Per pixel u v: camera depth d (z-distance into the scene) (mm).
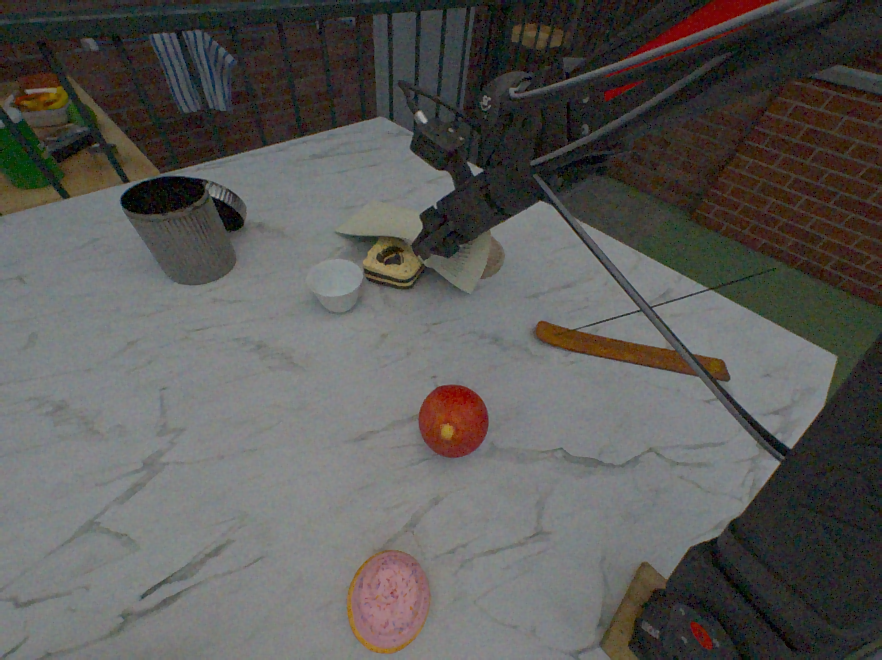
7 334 420
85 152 882
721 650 187
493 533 326
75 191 775
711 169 2327
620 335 497
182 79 1494
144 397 383
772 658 171
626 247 635
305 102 2240
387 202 667
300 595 286
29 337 419
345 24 2138
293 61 2059
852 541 138
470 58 2950
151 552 297
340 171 727
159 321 449
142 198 459
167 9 656
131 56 1598
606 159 285
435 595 293
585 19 2404
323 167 732
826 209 1972
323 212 630
